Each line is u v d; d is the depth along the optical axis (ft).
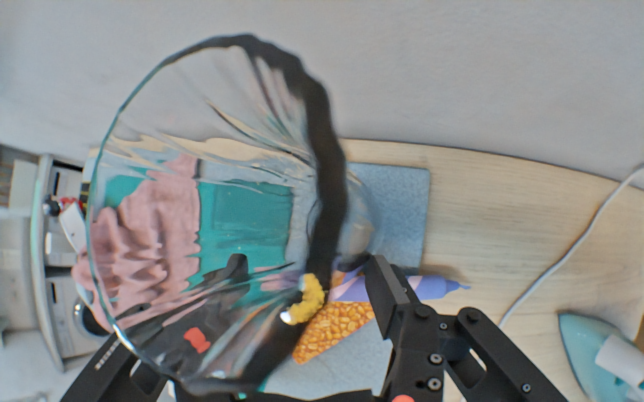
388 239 0.703
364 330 0.676
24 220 2.157
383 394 0.165
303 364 0.703
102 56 0.334
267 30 0.337
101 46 0.297
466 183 0.699
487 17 0.216
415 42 0.320
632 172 0.345
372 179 0.742
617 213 0.473
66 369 1.714
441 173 0.726
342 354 0.679
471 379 0.176
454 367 0.198
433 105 0.510
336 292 0.577
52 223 2.263
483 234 0.662
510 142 0.582
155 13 0.255
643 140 0.206
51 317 1.890
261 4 0.273
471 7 0.211
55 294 2.128
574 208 0.563
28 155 2.192
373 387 0.631
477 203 0.681
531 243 0.606
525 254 0.607
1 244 1.404
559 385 0.426
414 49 0.338
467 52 0.305
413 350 0.171
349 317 0.649
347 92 0.529
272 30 0.337
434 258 0.694
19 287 1.744
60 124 0.787
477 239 0.665
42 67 0.261
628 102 0.168
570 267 0.537
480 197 0.681
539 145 0.533
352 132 0.781
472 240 0.669
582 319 0.419
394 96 0.510
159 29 0.301
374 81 0.465
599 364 0.247
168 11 0.259
